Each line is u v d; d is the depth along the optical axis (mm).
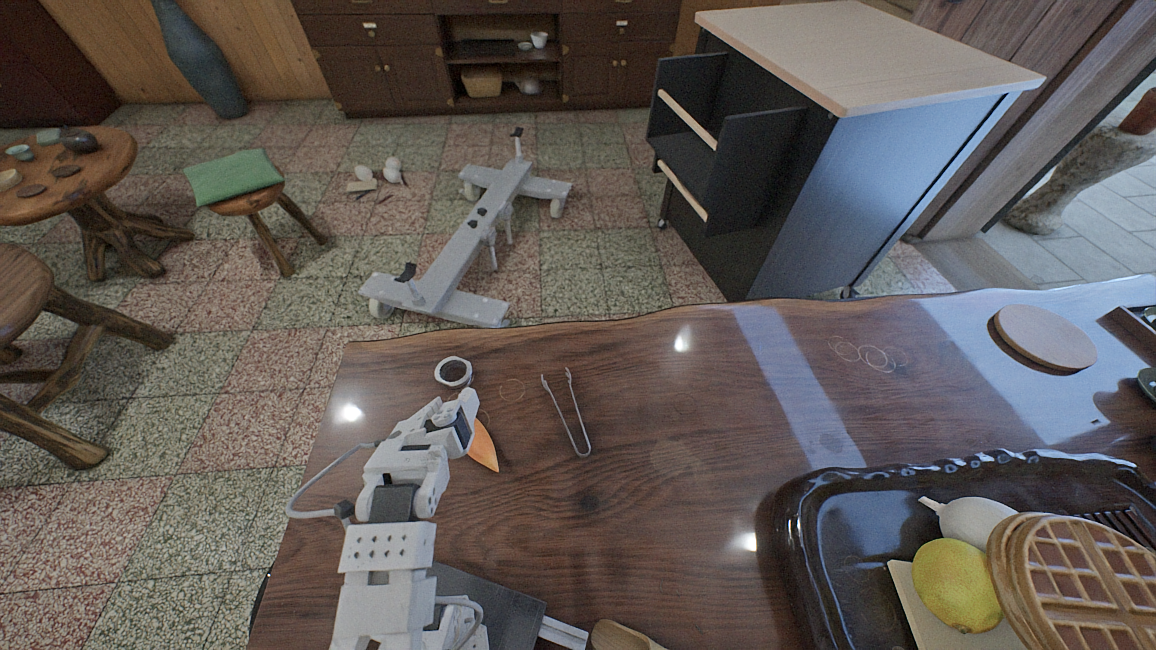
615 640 474
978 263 2054
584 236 2106
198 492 1281
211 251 1949
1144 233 2261
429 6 2339
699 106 1466
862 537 512
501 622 461
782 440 635
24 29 2277
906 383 707
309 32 2352
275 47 2683
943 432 653
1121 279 923
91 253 1766
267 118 2757
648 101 3004
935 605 425
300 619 479
